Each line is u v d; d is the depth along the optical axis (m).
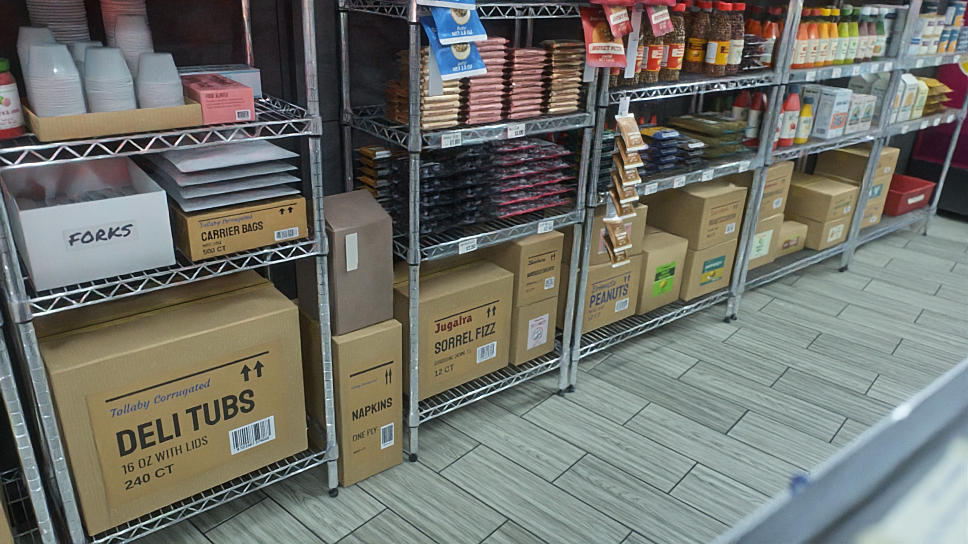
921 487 0.369
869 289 3.220
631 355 2.593
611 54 1.796
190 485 1.602
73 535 1.452
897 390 2.447
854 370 2.559
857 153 3.311
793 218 3.243
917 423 0.471
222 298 1.638
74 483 1.471
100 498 1.476
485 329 2.060
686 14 2.355
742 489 1.951
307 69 1.421
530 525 1.796
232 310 1.587
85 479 1.441
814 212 3.161
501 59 1.731
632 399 2.332
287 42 1.739
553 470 1.992
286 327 1.620
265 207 1.482
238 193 1.478
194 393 1.528
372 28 1.866
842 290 3.197
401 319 1.944
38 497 1.379
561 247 2.123
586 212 2.113
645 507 1.871
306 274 1.787
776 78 2.456
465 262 2.113
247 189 1.495
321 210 1.544
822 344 2.728
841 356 2.648
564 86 1.896
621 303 2.461
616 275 2.387
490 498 1.879
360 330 1.775
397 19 1.902
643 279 2.482
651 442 2.127
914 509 0.352
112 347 1.421
